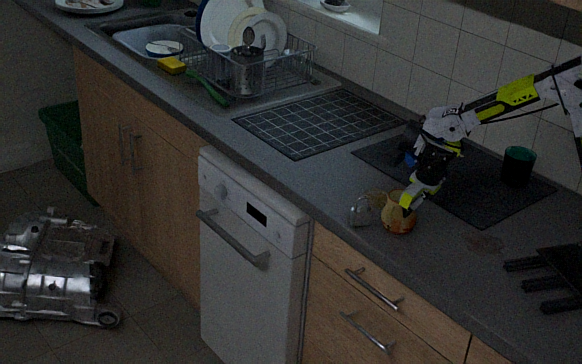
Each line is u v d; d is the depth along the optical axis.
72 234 2.551
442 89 2.034
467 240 1.558
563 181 1.802
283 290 1.824
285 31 2.323
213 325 2.230
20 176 3.350
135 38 2.699
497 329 1.306
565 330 1.318
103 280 2.723
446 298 1.376
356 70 2.300
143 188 2.509
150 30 2.731
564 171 1.791
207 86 2.145
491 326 1.313
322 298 1.794
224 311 2.138
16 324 2.479
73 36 2.521
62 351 2.382
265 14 2.236
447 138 1.386
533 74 1.333
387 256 1.483
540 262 1.478
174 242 2.428
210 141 1.942
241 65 2.059
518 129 1.866
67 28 2.588
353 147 1.914
